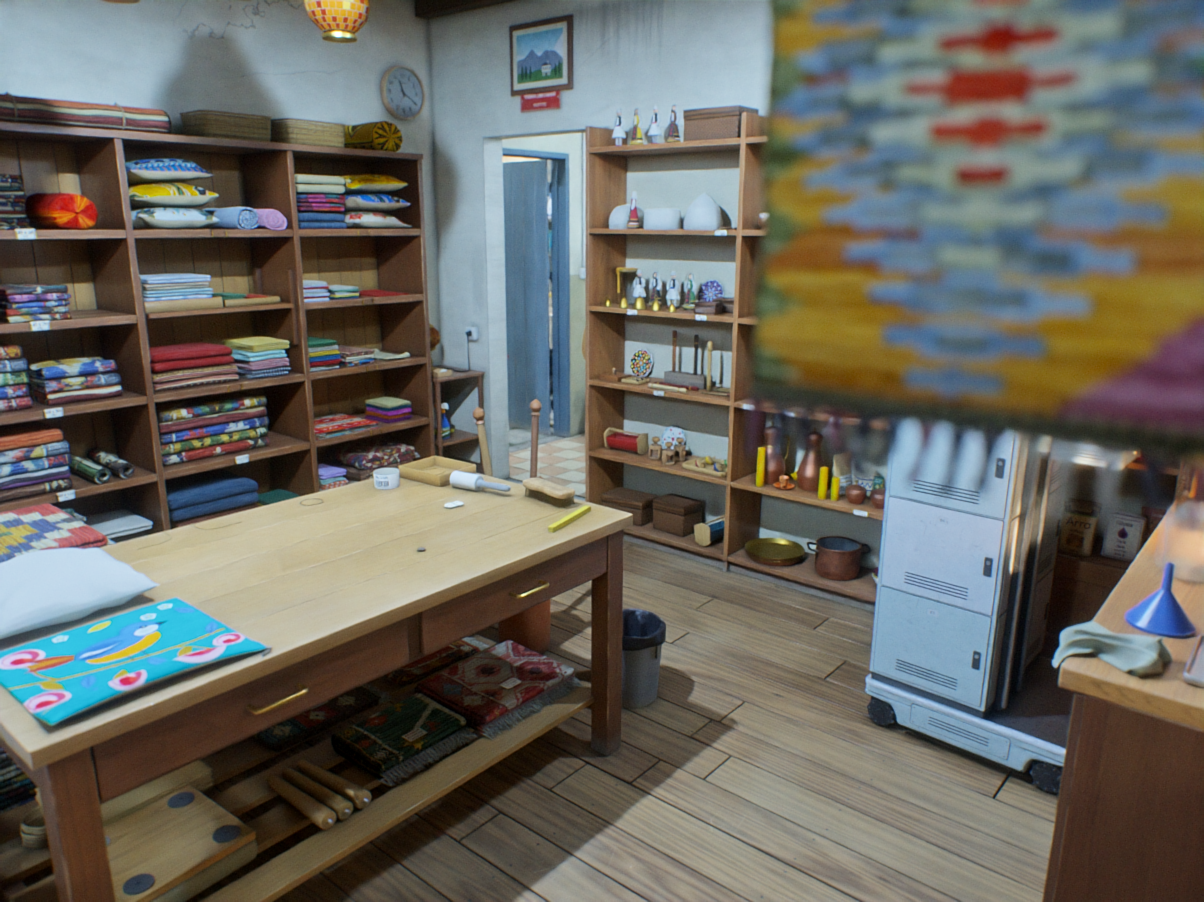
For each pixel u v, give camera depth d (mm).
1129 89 382
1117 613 1731
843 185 472
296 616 1932
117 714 1545
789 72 480
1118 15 380
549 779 2646
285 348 4590
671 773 2678
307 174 4803
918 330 461
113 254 3875
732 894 2196
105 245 3911
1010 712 2718
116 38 3992
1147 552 2055
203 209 4340
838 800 2556
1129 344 400
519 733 2544
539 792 2586
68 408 3695
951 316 449
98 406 3784
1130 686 1460
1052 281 416
